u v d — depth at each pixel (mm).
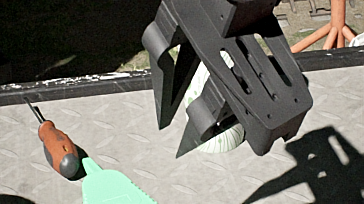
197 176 1002
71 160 992
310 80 1156
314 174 995
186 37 766
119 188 954
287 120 704
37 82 1149
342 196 962
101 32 4126
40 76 3829
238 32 728
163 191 983
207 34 719
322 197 962
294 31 4052
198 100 743
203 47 713
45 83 1146
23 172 1021
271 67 722
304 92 720
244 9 713
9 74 2475
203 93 740
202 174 1004
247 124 713
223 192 977
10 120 1110
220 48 717
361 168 1000
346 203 952
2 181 1009
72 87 1143
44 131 1042
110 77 1151
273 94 733
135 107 1122
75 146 1059
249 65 717
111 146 1056
